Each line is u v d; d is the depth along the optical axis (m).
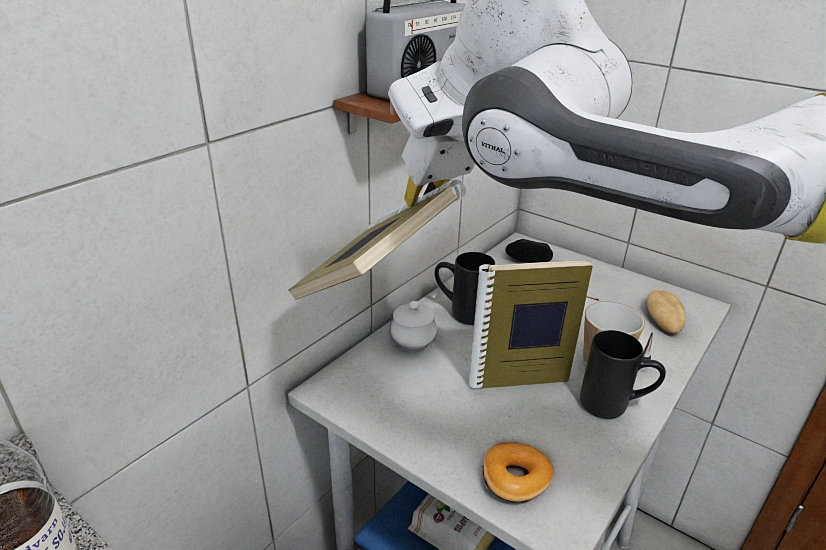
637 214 1.366
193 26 0.675
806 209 0.418
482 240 1.455
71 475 0.747
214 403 0.907
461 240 1.367
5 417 0.654
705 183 0.424
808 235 0.433
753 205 0.416
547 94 0.465
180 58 0.676
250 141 0.795
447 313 1.243
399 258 1.185
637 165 0.440
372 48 0.861
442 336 1.175
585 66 0.505
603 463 0.909
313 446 1.167
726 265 1.289
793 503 1.406
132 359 0.762
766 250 1.226
